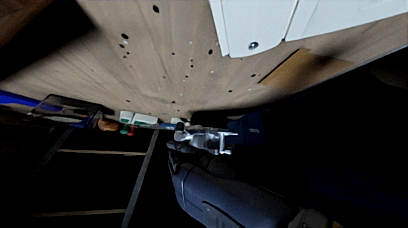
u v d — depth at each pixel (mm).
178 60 96
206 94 157
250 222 57
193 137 259
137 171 1033
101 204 476
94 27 72
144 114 293
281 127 1765
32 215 393
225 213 66
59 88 167
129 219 443
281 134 2123
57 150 498
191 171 94
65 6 61
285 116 1856
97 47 88
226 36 54
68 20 69
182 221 1175
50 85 159
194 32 71
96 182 713
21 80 149
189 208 88
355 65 90
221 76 114
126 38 78
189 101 186
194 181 86
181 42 79
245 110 214
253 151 1442
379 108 1638
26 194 422
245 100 169
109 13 64
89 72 122
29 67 119
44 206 439
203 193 78
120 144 1163
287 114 1961
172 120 344
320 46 75
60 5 61
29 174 440
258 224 56
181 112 254
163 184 1296
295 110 1925
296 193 1527
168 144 142
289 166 1707
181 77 120
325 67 93
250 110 212
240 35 53
